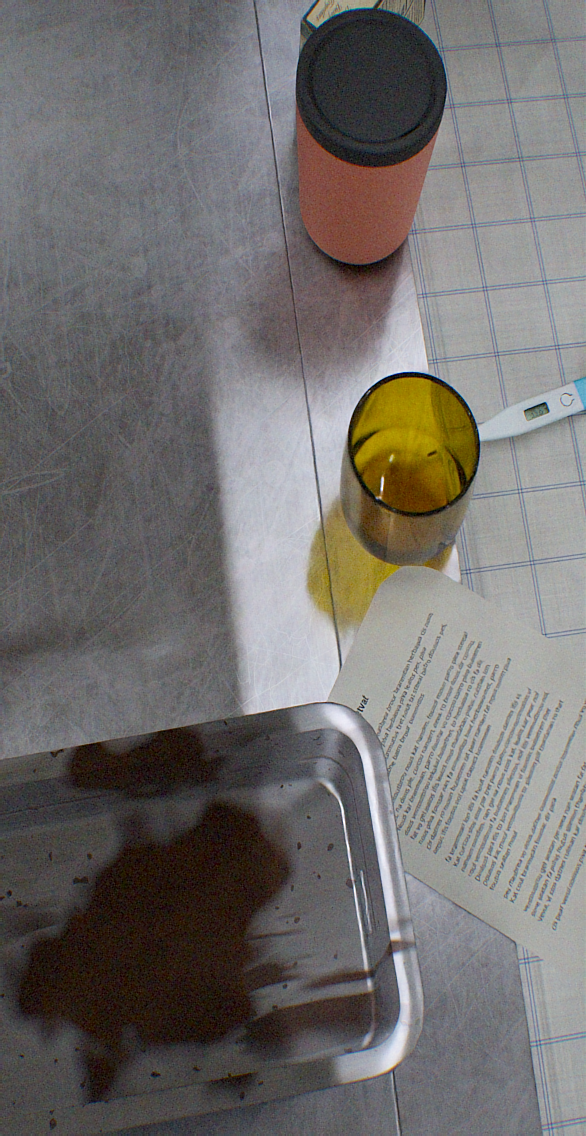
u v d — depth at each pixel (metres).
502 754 0.963
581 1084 0.908
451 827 0.950
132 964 0.917
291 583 0.991
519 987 0.925
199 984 0.916
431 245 1.063
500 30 1.117
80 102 1.086
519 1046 0.915
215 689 0.969
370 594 0.991
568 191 1.080
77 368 1.027
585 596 0.995
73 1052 0.901
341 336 1.041
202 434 1.017
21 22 1.104
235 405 1.024
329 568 0.995
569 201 1.078
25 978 0.912
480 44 1.113
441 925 0.933
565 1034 0.917
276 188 1.072
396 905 0.870
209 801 0.947
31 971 0.913
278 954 0.923
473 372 1.037
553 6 1.126
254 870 0.936
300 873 0.937
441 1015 0.918
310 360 1.035
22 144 1.074
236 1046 0.906
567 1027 0.918
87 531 0.995
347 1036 0.911
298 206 1.068
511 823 0.951
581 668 0.981
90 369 1.027
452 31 1.115
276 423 1.021
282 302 1.047
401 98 0.948
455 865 0.943
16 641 0.972
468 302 1.052
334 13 1.011
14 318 1.036
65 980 0.913
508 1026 0.918
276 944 0.924
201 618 0.982
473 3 1.123
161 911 0.927
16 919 0.922
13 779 0.881
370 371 1.035
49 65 1.094
